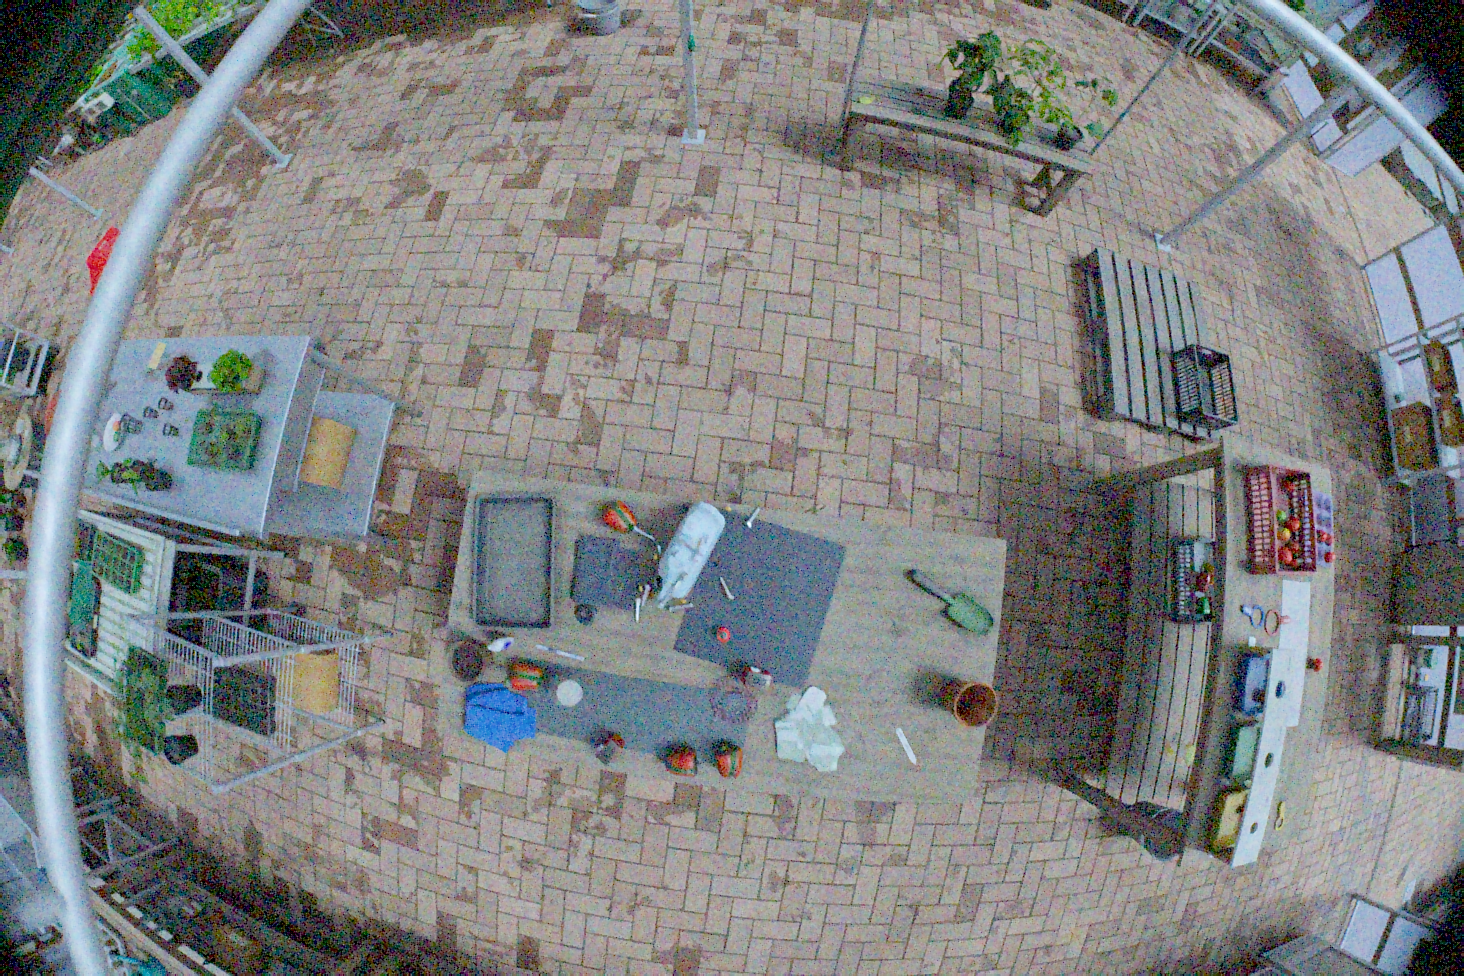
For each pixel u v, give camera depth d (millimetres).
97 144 2799
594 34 2651
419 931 1947
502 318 2364
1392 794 1897
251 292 2431
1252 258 2461
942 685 1356
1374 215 2633
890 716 1346
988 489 2240
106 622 1451
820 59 2615
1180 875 1944
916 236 2421
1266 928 1830
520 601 1390
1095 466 2255
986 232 2431
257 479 1395
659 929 1973
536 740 1340
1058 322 2360
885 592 1393
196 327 2407
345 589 2186
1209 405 2147
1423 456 1870
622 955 1949
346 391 2324
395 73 2665
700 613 1386
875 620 1383
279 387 1438
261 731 1476
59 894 150
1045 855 1997
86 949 151
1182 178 2540
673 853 2028
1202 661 1882
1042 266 2406
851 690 1357
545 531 1417
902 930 1959
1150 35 2801
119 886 1345
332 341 2366
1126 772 1823
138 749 932
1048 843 2005
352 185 2520
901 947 1945
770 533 1414
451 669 1279
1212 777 1271
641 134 2524
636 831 2042
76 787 1964
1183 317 2227
